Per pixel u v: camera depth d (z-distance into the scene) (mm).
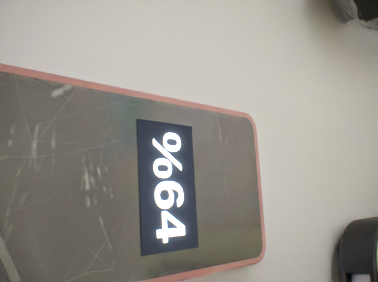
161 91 190
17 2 147
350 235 269
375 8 288
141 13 188
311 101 290
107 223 148
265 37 259
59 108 141
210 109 197
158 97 174
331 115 308
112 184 151
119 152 156
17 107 131
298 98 277
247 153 212
